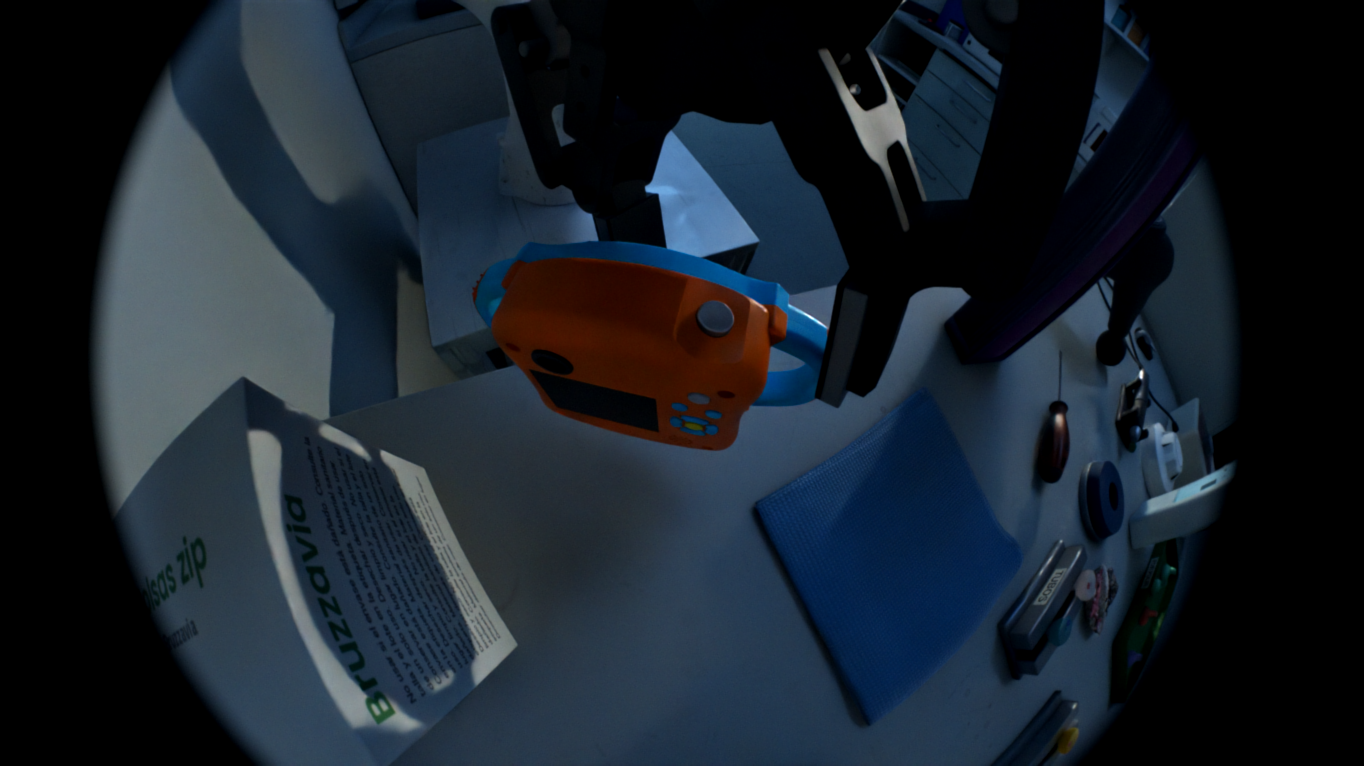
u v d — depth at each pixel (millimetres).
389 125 609
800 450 198
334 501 82
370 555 85
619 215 107
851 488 185
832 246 1555
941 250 54
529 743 117
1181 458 176
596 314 85
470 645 104
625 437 191
